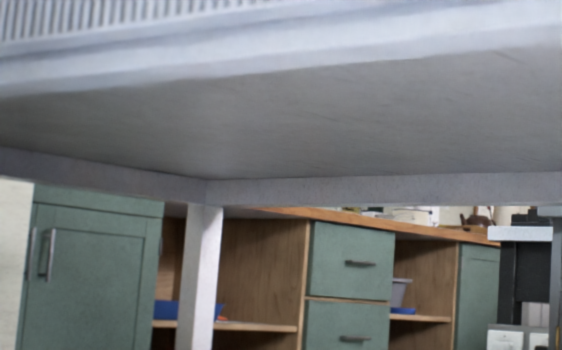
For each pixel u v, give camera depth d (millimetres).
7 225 2541
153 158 1999
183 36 933
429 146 1655
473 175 1928
